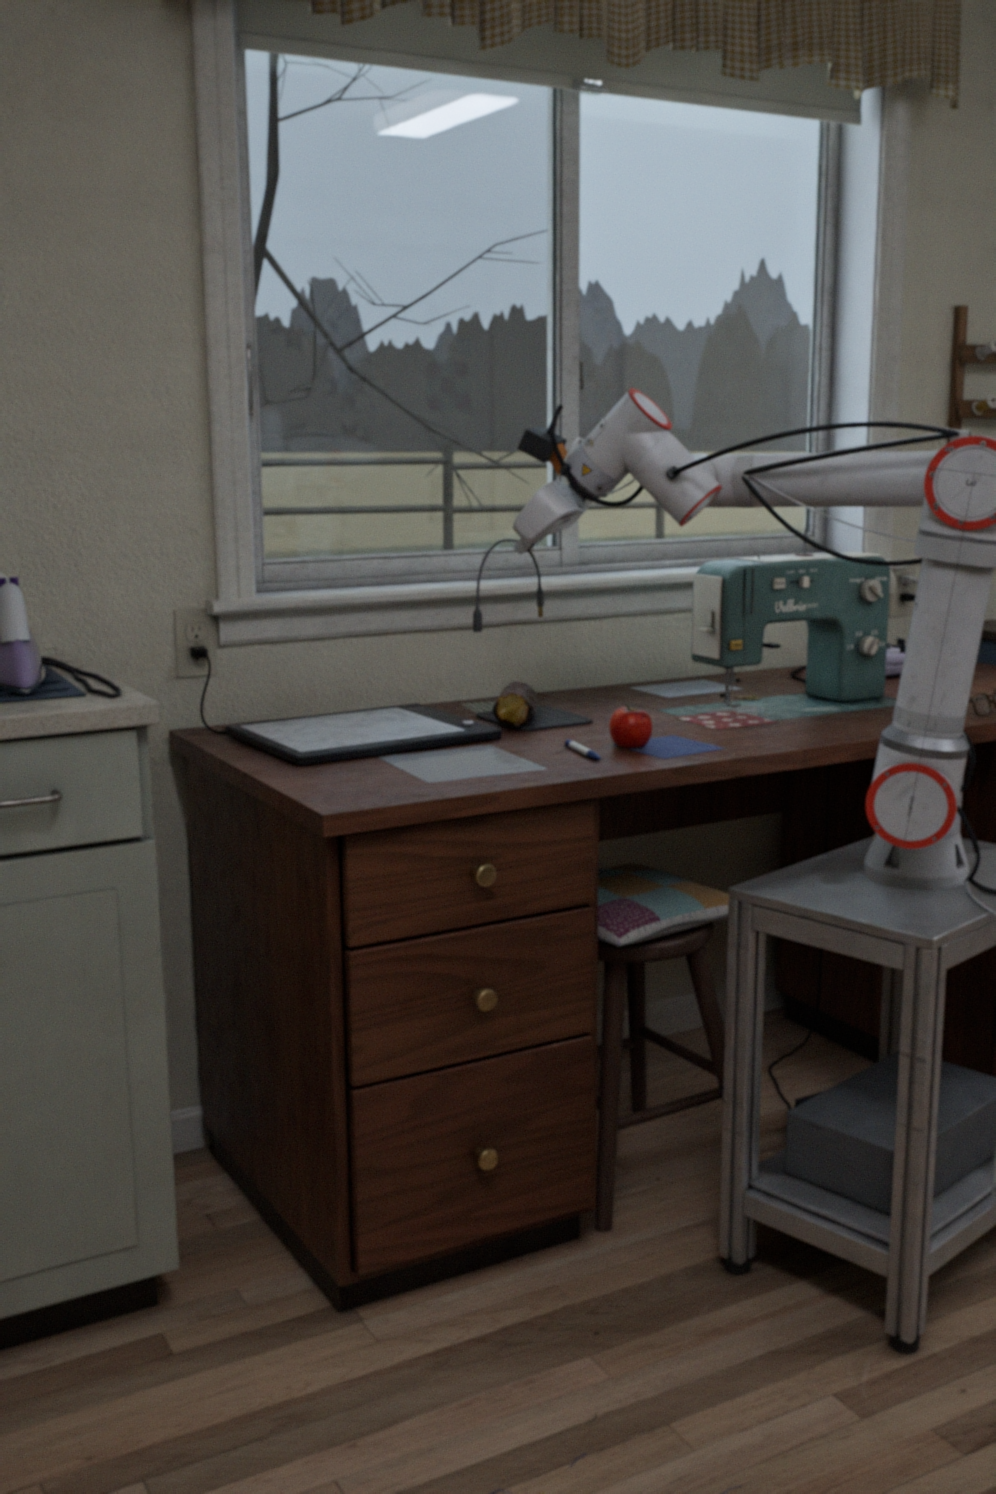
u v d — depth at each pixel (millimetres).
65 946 1957
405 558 2761
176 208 2372
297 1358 2059
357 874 1995
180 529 2466
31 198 2265
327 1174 2116
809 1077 2944
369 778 2136
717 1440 1886
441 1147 2139
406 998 2067
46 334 2310
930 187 3117
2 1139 1961
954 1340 2090
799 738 2397
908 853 2137
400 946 2047
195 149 2371
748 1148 2212
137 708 1941
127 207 2335
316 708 2642
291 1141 2235
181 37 2330
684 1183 2532
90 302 2333
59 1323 2114
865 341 3125
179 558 2474
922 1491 1794
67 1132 2004
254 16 2414
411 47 2552
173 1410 1950
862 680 2715
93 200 2309
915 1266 2022
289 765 2223
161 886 2559
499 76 2636
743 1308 2170
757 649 2583
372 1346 2084
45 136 2259
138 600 2453
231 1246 2343
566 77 2700
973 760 2057
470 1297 2201
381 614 2659
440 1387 1994
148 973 2023
